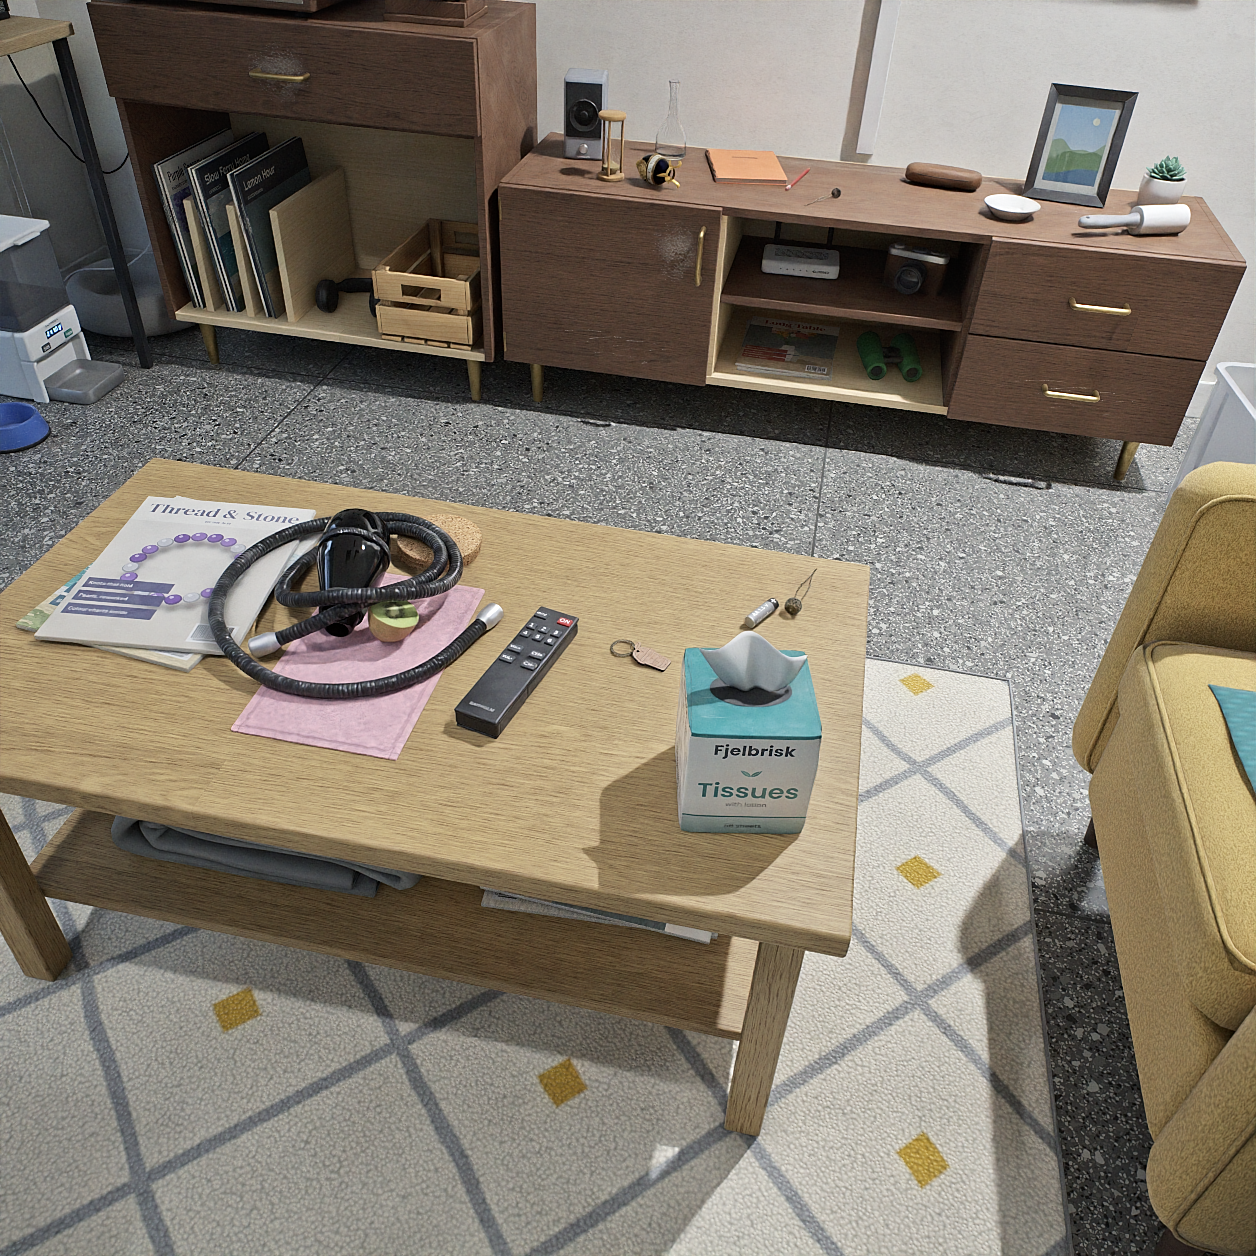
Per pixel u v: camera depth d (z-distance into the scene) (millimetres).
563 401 2504
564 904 1224
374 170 2562
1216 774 1053
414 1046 1233
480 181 2132
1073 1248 1102
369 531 1171
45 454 2216
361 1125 1160
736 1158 1150
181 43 2066
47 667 1088
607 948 1195
